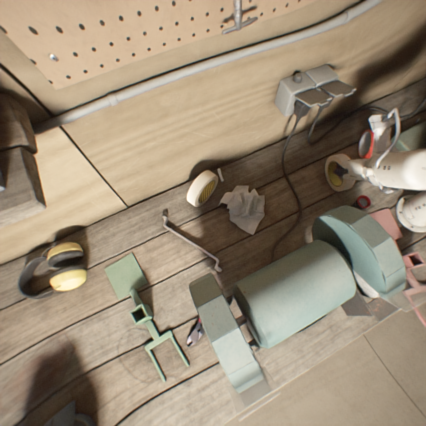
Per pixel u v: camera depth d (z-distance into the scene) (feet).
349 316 2.199
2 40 1.081
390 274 1.484
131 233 2.485
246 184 2.695
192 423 1.903
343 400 4.387
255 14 1.343
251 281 1.653
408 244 2.450
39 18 0.998
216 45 1.489
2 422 1.974
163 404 1.945
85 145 1.669
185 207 2.592
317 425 4.265
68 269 2.090
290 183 2.672
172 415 1.920
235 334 1.325
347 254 1.764
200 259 2.393
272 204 2.610
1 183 0.978
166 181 2.533
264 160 2.810
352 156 2.838
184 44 1.309
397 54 2.528
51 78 1.144
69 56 1.103
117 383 1.997
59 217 2.190
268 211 2.580
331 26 1.685
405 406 4.429
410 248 2.433
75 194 2.041
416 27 2.340
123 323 2.173
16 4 0.971
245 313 1.574
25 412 1.975
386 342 4.725
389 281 1.501
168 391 1.978
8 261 2.393
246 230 2.490
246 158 2.819
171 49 1.378
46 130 1.354
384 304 1.748
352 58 2.210
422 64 2.989
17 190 0.985
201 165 2.585
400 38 2.336
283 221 2.538
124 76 1.385
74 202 2.121
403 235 2.486
